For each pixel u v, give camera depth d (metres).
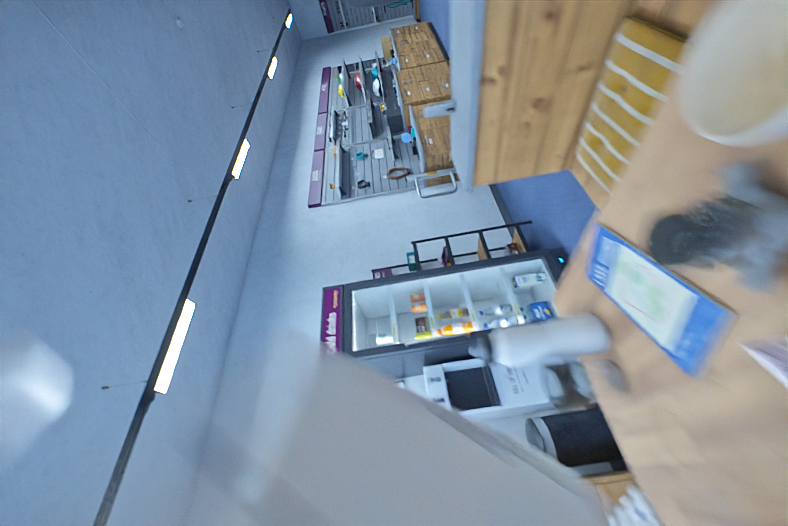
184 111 2.623
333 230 3.334
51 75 1.618
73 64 1.744
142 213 2.032
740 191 0.263
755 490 0.325
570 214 1.954
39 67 1.568
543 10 0.697
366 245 3.140
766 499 0.315
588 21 0.725
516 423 2.033
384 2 2.427
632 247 0.437
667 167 0.365
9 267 1.320
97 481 1.512
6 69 1.429
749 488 0.331
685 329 0.371
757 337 0.297
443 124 3.501
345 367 0.067
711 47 0.247
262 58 4.570
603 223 0.502
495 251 2.873
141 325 1.888
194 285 2.392
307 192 3.787
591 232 0.539
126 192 1.941
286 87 5.455
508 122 0.912
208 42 3.180
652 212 0.398
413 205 3.391
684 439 0.409
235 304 2.876
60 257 1.517
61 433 1.402
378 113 4.619
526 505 0.053
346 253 3.114
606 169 0.819
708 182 0.319
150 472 1.786
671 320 0.389
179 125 2.531
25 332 1.336
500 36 0.729
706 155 0.316
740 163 0.265
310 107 5.116
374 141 4.223
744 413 0.323
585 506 0.062
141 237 1.993
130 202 1.957
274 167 4.213
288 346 2.593
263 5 4.998
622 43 0.700
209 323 2.486
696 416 0.384
